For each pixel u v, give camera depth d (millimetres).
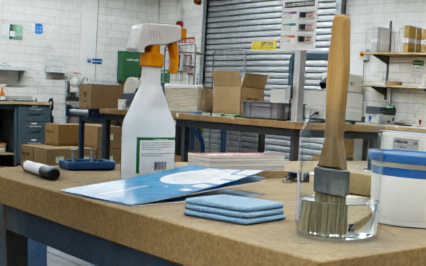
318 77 8818
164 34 998
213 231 669
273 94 4825
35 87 9789
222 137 6917
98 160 1198
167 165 1028
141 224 742
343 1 8453
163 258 721
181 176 955
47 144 8296
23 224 1028
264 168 1191
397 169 764
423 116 7922
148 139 992
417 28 7556
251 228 700
